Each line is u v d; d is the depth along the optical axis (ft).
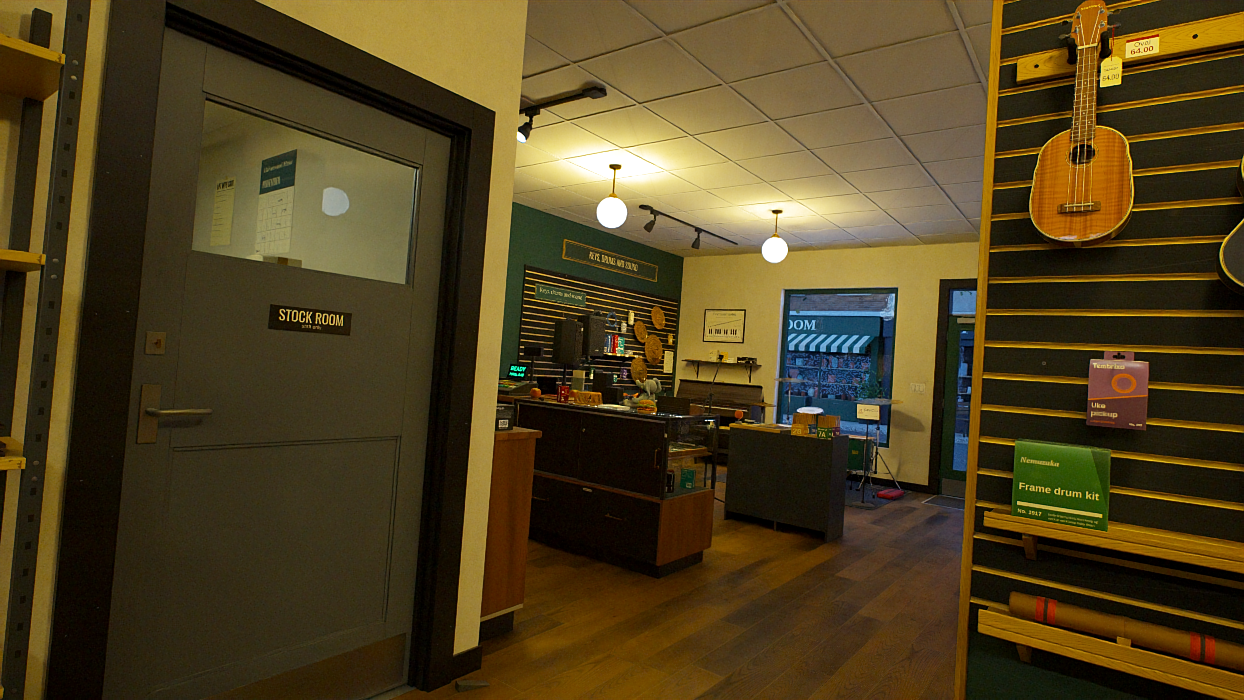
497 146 8.269
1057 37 4.944
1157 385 4.487
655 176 18.657
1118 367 4.405
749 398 28.621
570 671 8.435
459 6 7.721
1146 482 4.453
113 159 5.086
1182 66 4.483
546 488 14.056
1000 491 4.974
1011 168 5.073
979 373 5.099
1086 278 4.772
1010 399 4.974
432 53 7.450
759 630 10.230
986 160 5.169
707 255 30.879
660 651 9.220
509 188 8.457
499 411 9.395
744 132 14.753
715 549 14.698
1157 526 4.402
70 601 4.981
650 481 12.451
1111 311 4.670
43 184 4.822
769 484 16.979
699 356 30.895
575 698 7.769
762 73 11.797
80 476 5.000
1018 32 5.106
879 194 18.855
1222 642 3.970
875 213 21.002
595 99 13.506
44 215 4.833
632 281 28.564
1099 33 4.555
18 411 4.761
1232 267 3.987
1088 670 4.625
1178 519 4.340
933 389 24.513
